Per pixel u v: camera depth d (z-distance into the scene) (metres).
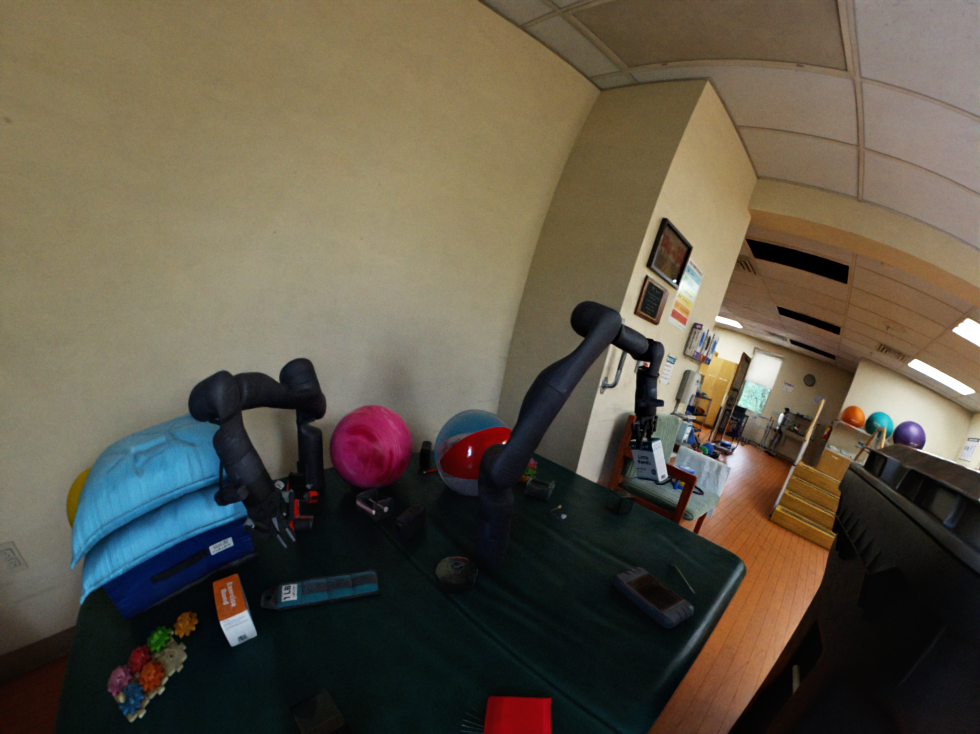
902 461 0.663
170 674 0.231
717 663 1.589
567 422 1.810
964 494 0.361
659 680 0.765
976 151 0.498
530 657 0.709
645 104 1.040
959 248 1.326
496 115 0.853
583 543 1.196
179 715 0.202
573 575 1.018
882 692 0.462
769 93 0.840
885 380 5.689
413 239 1.042
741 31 0.424
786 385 8.628
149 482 0.229
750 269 3.818
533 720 0.555
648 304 1.614
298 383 0.514
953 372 3.783
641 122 1.099
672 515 1.936
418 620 0.681
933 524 0.406
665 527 1.506
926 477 0.505
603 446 1.981
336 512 0.871
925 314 2.707
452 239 1.193
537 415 0.766
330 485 0.975
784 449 9.145
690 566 1.277
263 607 0.497
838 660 0.632
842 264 2.644
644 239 1.343
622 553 1.216
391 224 0.914
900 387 5.584
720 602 1.132
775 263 3.335
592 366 1.652
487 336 1.690
